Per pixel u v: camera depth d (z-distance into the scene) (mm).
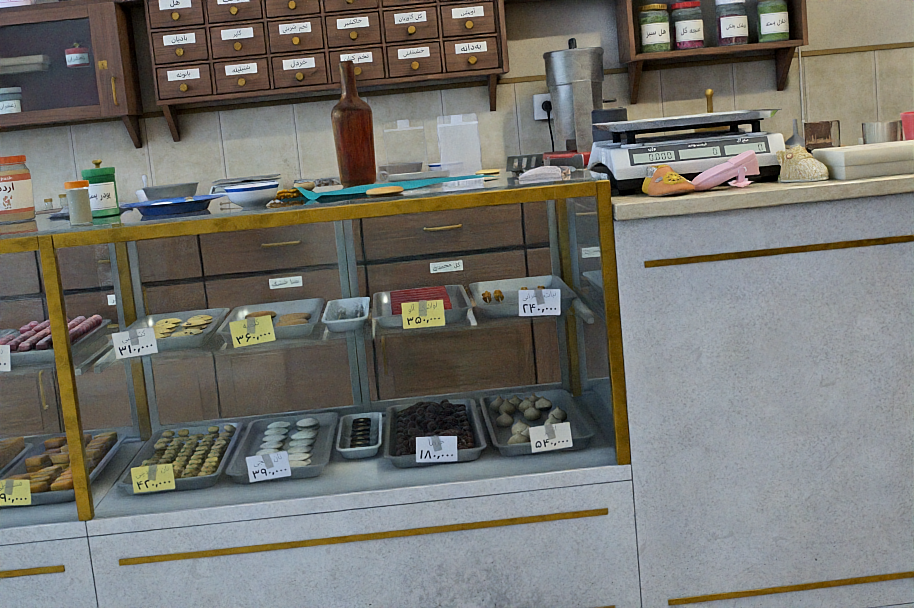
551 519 2302
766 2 4088
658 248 2243
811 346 2283
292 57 3997
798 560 2341
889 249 2265
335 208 2203
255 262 3838
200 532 2275
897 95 4308
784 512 2326
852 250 2261
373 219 3838
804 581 2348
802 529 2333
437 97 4230
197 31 3970
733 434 2299
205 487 2398
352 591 2305
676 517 2316
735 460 2307
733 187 2337
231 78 3996
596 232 2341
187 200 2384
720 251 2249
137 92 4117
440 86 4220
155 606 2290
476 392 2879
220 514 2272
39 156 4190
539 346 3921
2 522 2298
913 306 2282
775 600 2350
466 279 3879
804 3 4039
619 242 2238
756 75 4274
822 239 2256
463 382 3921
